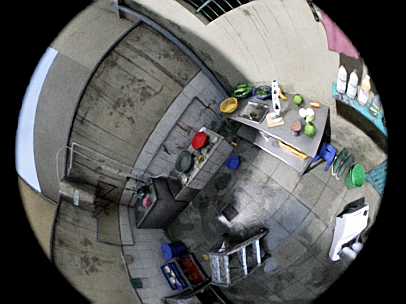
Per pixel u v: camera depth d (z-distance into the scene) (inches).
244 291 22.35
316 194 29.84
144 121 58.96
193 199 81.68
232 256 42.99
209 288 29.98
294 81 24.52
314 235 20.65
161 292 23.64
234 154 74.06
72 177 35.93
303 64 15.22
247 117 42.17
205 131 77.55
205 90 68.88
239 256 27.60
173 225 83.27
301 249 21.49
